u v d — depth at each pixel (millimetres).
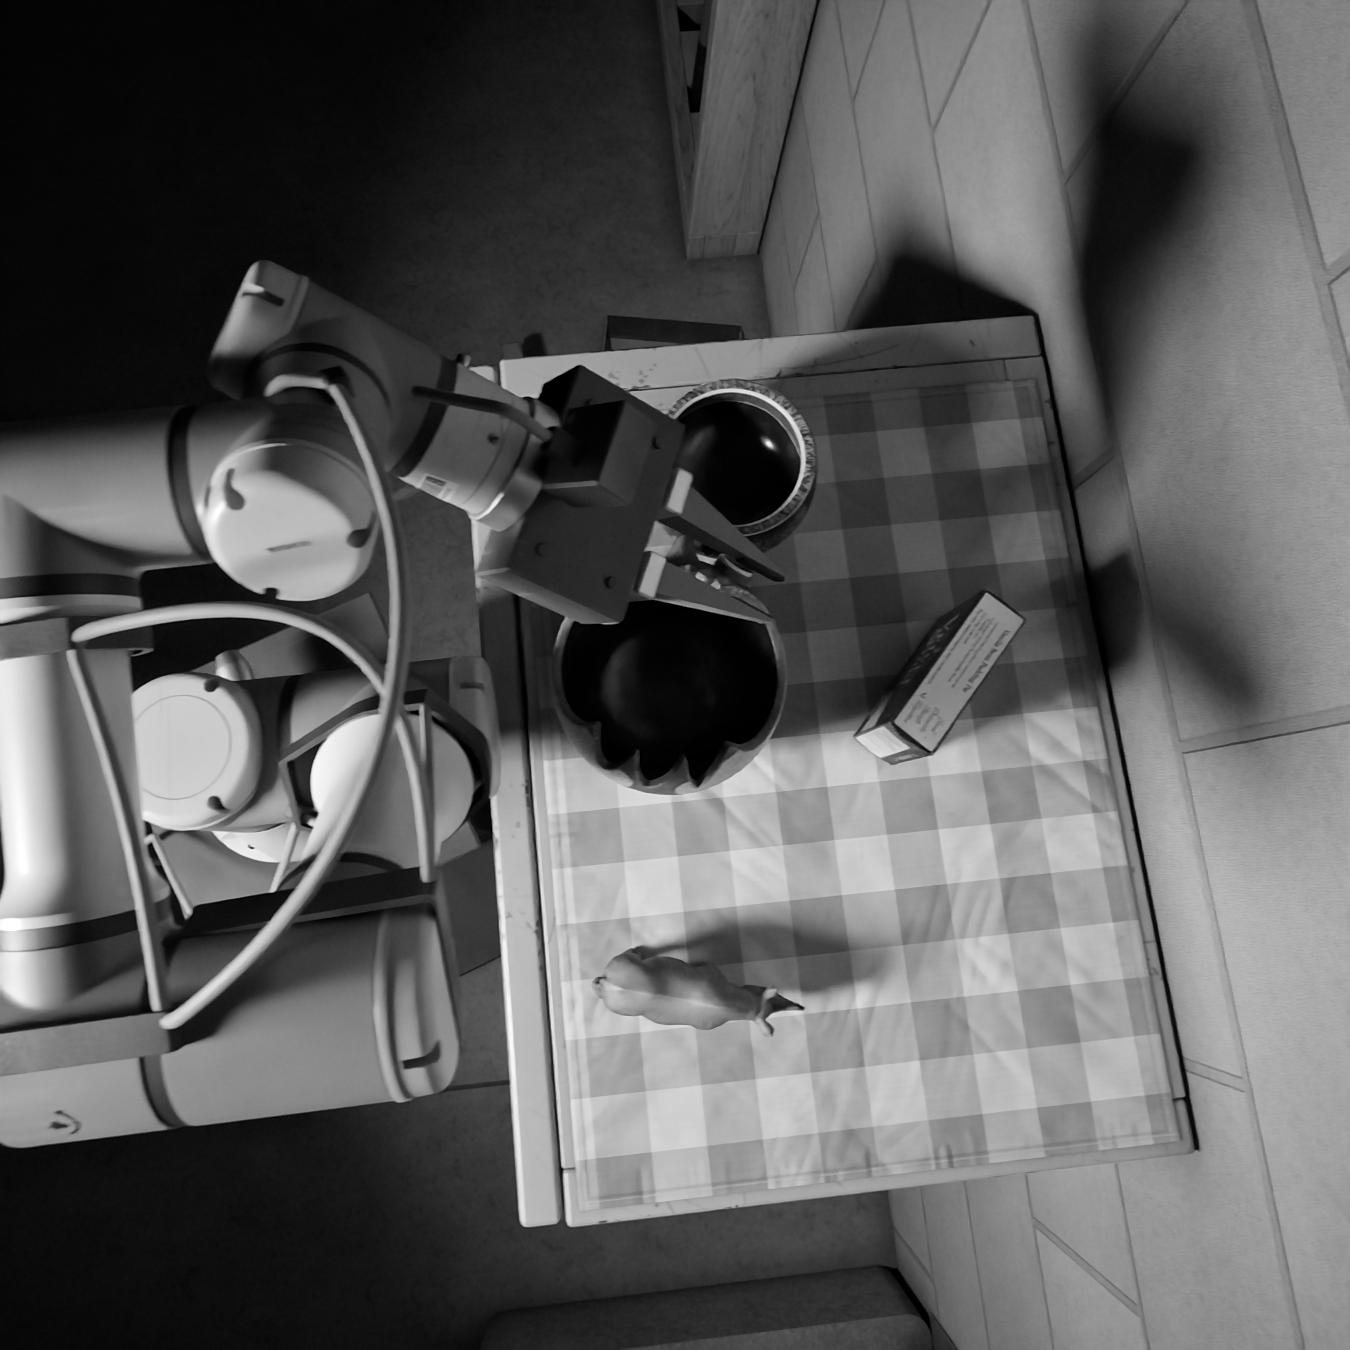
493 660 717
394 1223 1505
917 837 694
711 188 1641
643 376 760
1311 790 526
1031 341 772
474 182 1858
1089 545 735
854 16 1163
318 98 1887
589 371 516
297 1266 1491
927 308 1017
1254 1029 593
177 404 1760
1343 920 511
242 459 369
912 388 762
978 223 876
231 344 428
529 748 728
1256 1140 600
